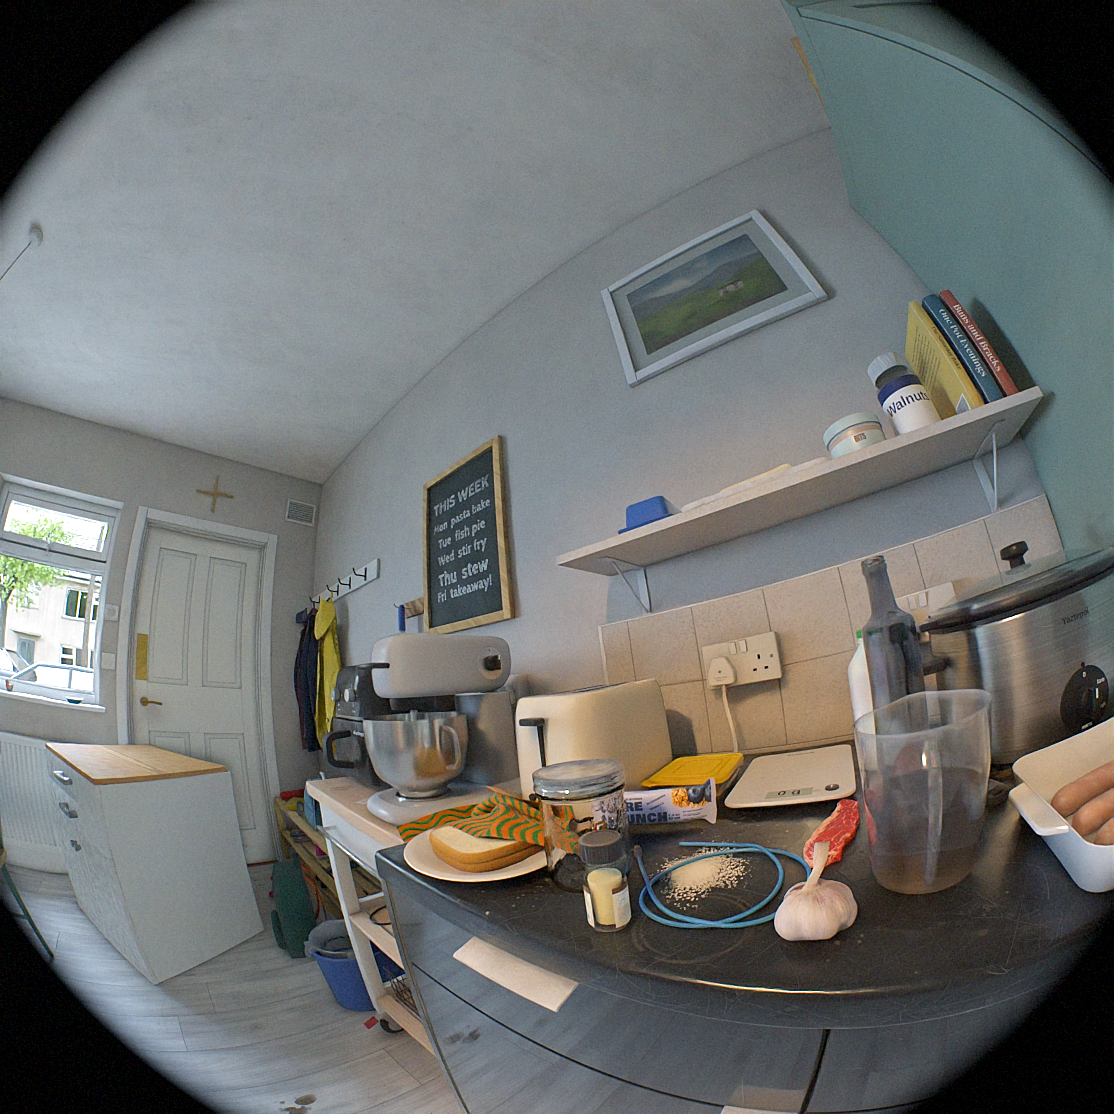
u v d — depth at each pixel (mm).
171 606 1590
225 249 845
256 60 299
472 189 944
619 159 883
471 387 1484
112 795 565
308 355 1473
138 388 1213
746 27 386
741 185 850
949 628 311
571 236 1177
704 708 739
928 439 410
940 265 427
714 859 305
